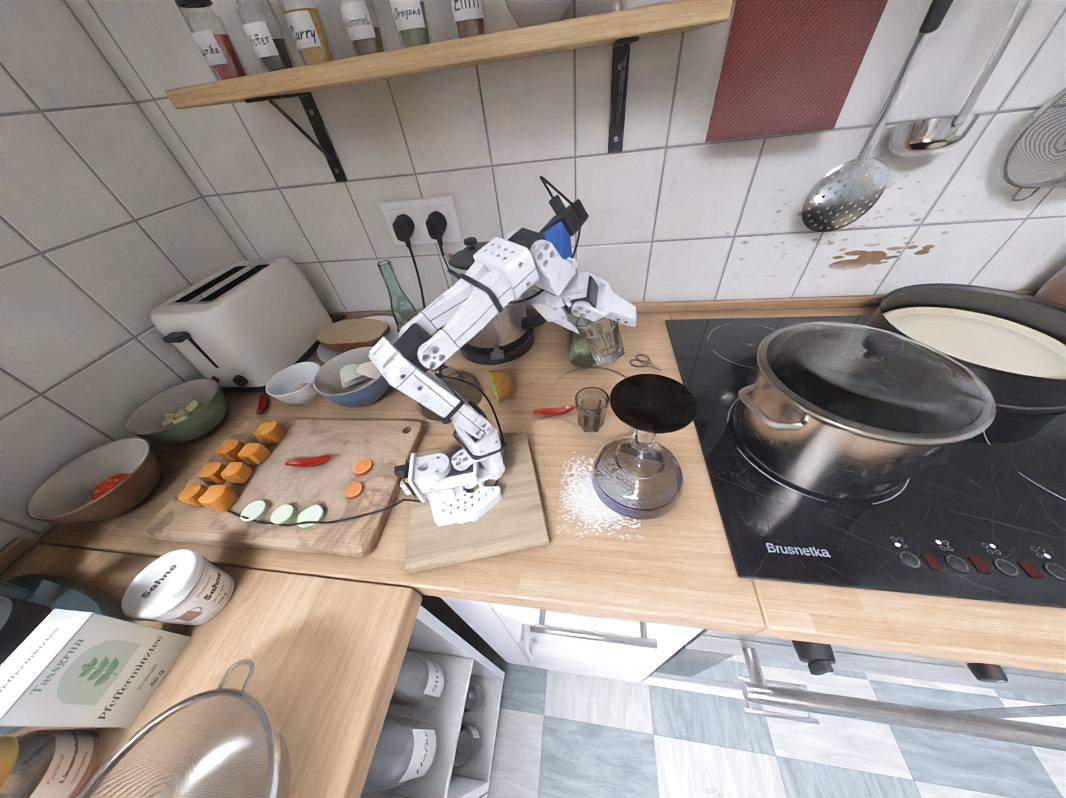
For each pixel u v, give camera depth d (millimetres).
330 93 558
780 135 523
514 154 585
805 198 576
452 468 412
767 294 701
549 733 939
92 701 302
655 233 646
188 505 489
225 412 628
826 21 394
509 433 544
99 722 307
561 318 389
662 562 382
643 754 891
